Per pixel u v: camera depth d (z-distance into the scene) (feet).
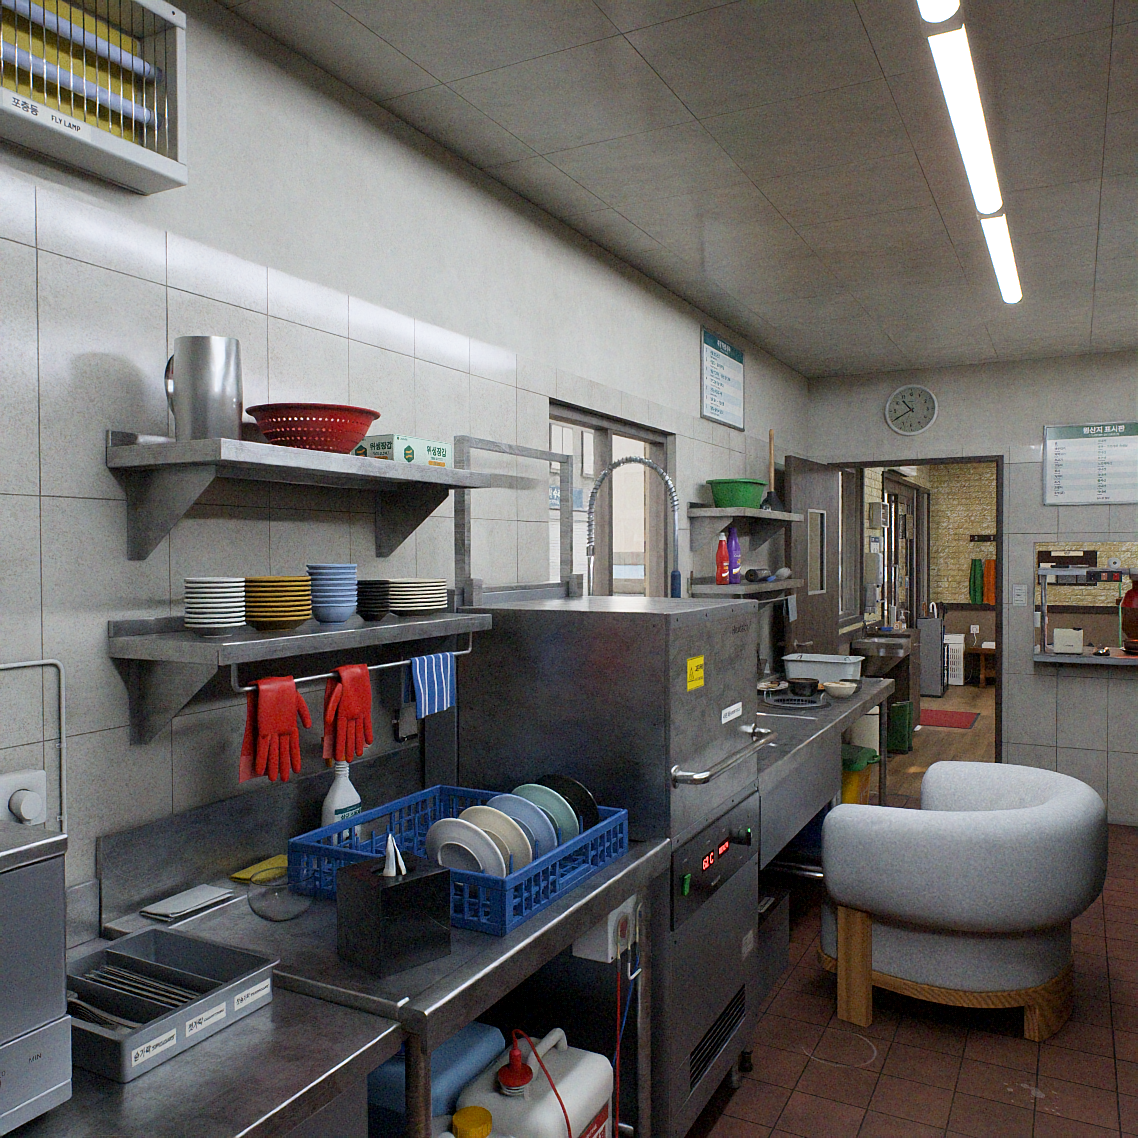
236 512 6.296
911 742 23.544
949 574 35.712
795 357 17.447
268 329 6.536
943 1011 10.253
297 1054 4.107
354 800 6.835
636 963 6.794
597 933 6.509
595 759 7.242
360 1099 4.177
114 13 5.318
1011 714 17.986
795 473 16.929
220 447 5.022
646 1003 6.865
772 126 7.948
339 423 5.989
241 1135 3.548
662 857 6.812
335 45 6.653
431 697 6.769
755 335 15.654
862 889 9.723
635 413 11.979
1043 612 17.461
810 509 17.687
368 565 7.474
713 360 14.449
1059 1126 8.201
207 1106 3.724
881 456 18.995
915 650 25.097
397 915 4.884
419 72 7.032
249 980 4.457
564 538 9.541
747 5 6.183
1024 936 9.536
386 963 4.842
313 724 6.944
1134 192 9.446
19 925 3.501
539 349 9.832
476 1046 6.789
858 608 24.612
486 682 7.685
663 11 6.249
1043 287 12.853
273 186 6.570
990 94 7.403
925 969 9.655
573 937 5.607
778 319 14.577
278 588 5.746
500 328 9.165
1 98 4.545
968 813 9.390
